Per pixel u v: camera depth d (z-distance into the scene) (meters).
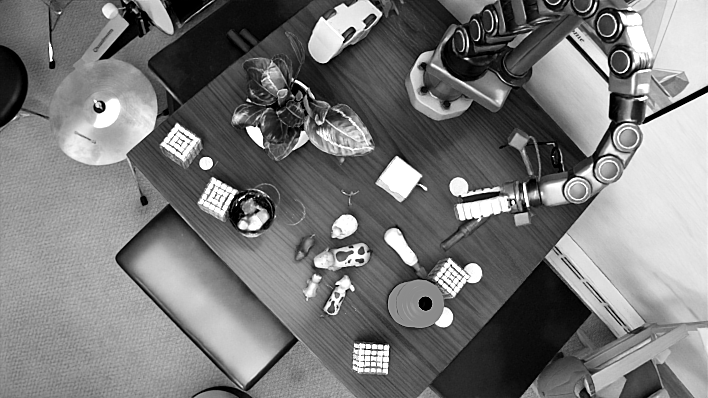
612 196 1.790
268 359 1.395
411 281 1.204
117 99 1.669
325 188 1.324
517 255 1.382
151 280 1.385
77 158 1.634
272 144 1.150
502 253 1.376
